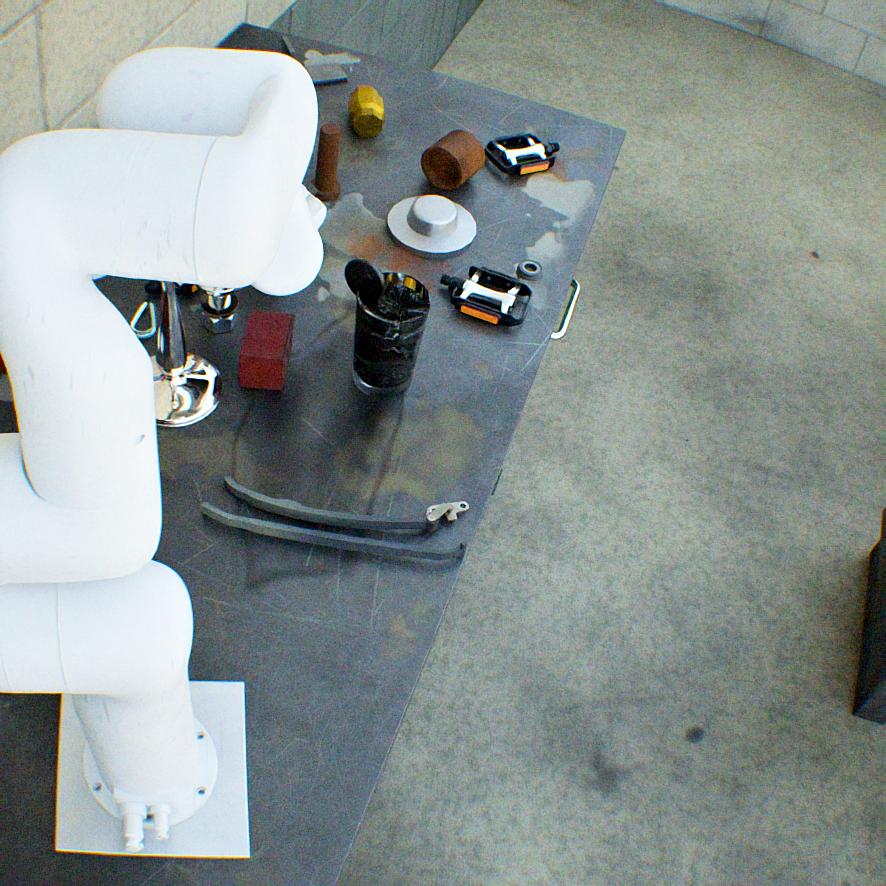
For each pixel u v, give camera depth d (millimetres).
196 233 554
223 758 944
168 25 1502
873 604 2198
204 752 934
